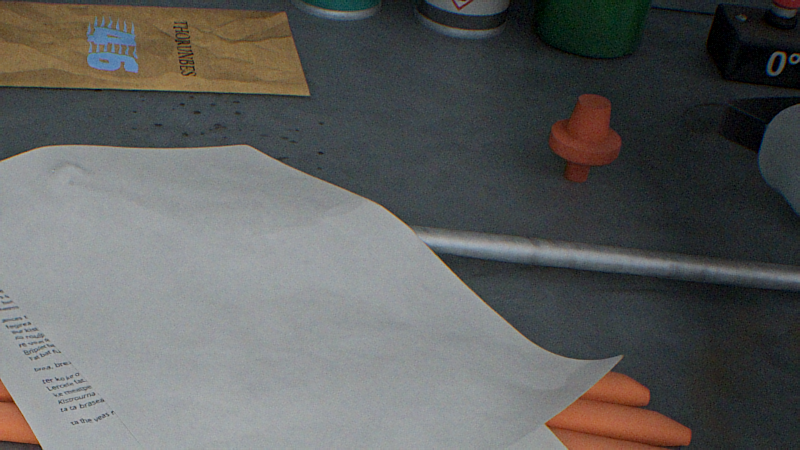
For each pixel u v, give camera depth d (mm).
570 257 769
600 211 849
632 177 884
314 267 744
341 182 853
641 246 823
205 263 740
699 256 773
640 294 784
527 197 855
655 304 778
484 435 645
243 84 937
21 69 933
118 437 645
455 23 1017
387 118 919
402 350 694
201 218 762
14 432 647
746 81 1000
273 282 734
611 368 664
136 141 874
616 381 697
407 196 846
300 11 1037
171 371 673
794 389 728
